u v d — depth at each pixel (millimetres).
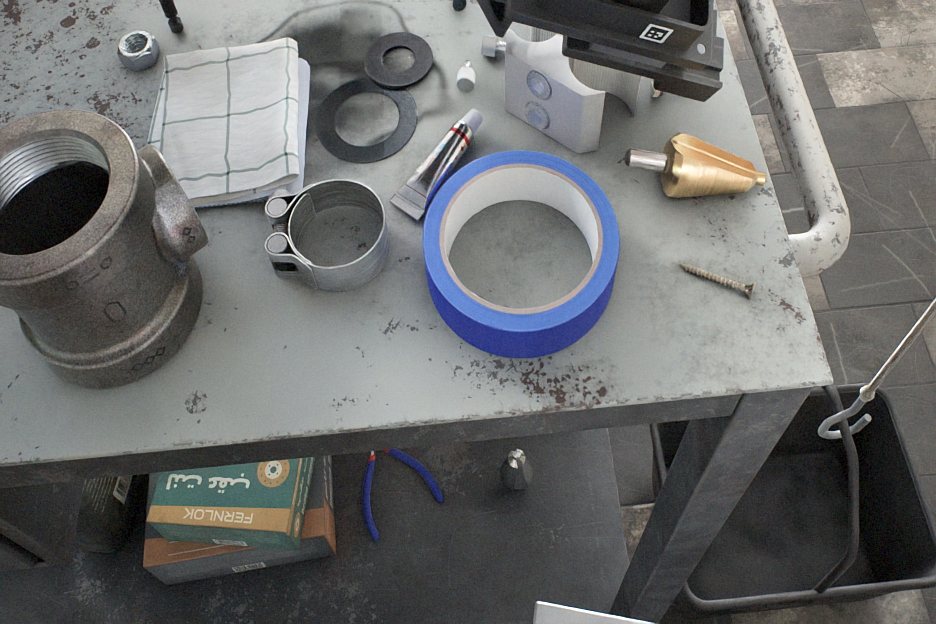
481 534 946
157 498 840
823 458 1321
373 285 410
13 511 454
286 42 470
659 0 365
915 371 1398
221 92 462
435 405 378
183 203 364
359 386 383
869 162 1620
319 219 431
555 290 406
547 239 421
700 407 401
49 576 934
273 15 508
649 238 420
